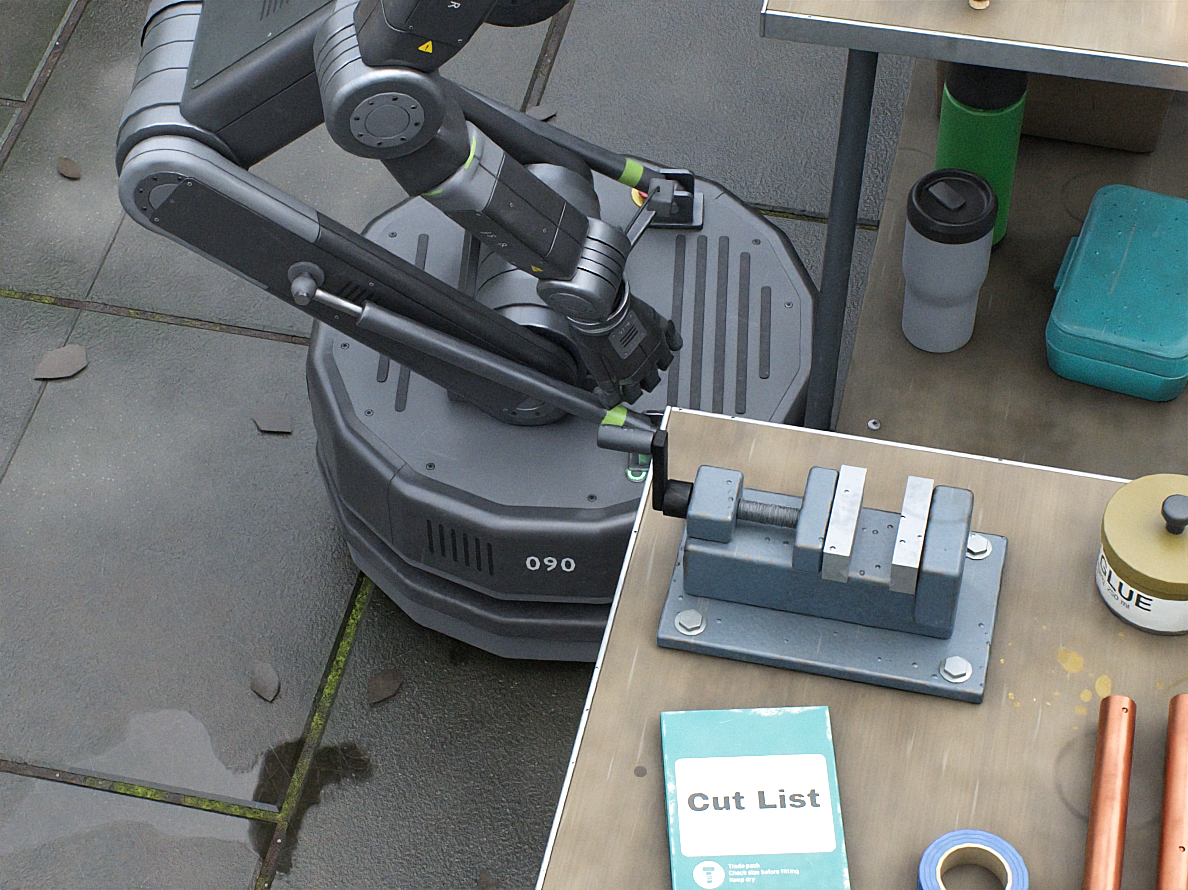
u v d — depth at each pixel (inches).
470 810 102.87
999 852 63.45
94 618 109.61
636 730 66.97
